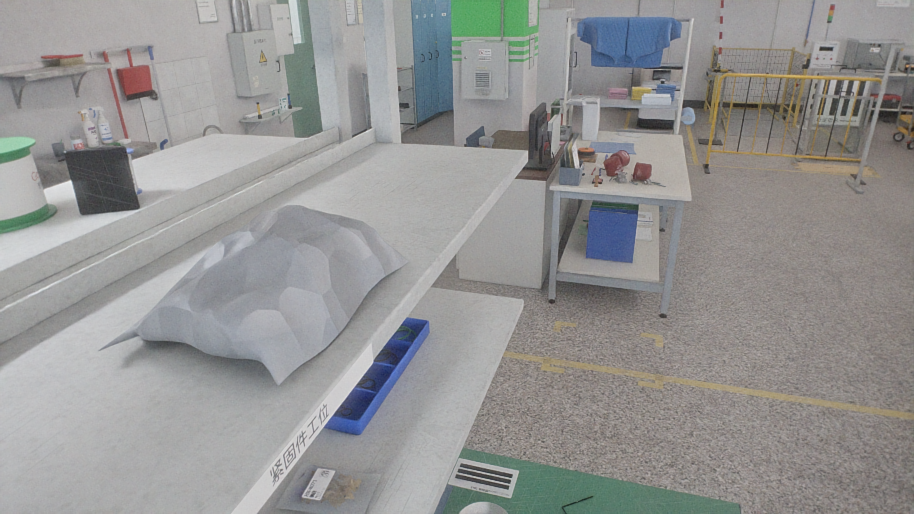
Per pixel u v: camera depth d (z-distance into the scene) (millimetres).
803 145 6753
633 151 3836
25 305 449
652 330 3228
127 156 689
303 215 472
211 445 331
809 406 2604
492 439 2460
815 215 4827
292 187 784
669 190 3088
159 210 663
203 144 1034
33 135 3451
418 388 828
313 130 6817
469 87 5521
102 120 3722
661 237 4447
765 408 2601
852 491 2149
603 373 2872
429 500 642
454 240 608
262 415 355
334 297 440
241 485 304
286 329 384
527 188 3451
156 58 4273
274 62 5386
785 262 3999
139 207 712
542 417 2582
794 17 8437
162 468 315
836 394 2677
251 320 366
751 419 2536
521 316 3397
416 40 7794
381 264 508
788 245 4265
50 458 322
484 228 3648
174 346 428
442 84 8832
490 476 1244
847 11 8203
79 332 448
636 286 3323
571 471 1257
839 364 2892
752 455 2337
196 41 4635
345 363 405
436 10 8344
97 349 425
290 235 445
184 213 702
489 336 951
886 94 8081
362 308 476
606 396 2707
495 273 3758
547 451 2388
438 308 1039
